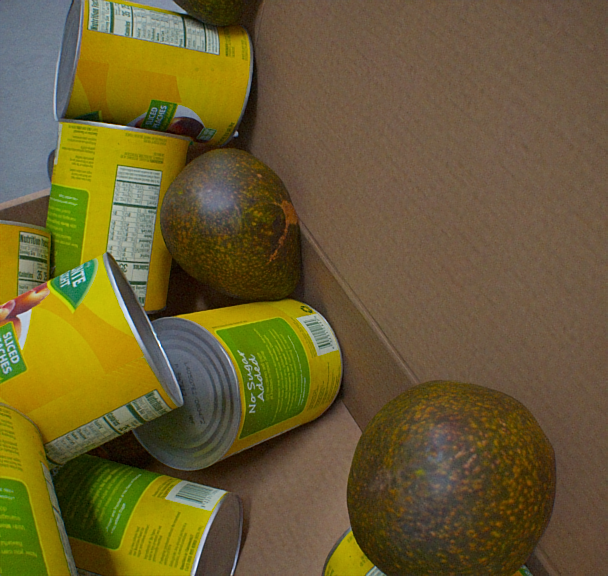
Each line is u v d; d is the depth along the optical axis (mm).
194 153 504
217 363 369
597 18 250
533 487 245
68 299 318
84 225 421
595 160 261
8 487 260
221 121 458
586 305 272
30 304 321
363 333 411
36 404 307
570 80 265
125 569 340
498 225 307
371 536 248
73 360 309
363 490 255
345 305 422
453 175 327
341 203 407
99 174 417
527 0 277
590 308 271
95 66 413
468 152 317
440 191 336
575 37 260
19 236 395
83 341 310
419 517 237
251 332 393
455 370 342
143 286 437
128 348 312
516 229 299
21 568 238
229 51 447
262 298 444
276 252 420
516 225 299
